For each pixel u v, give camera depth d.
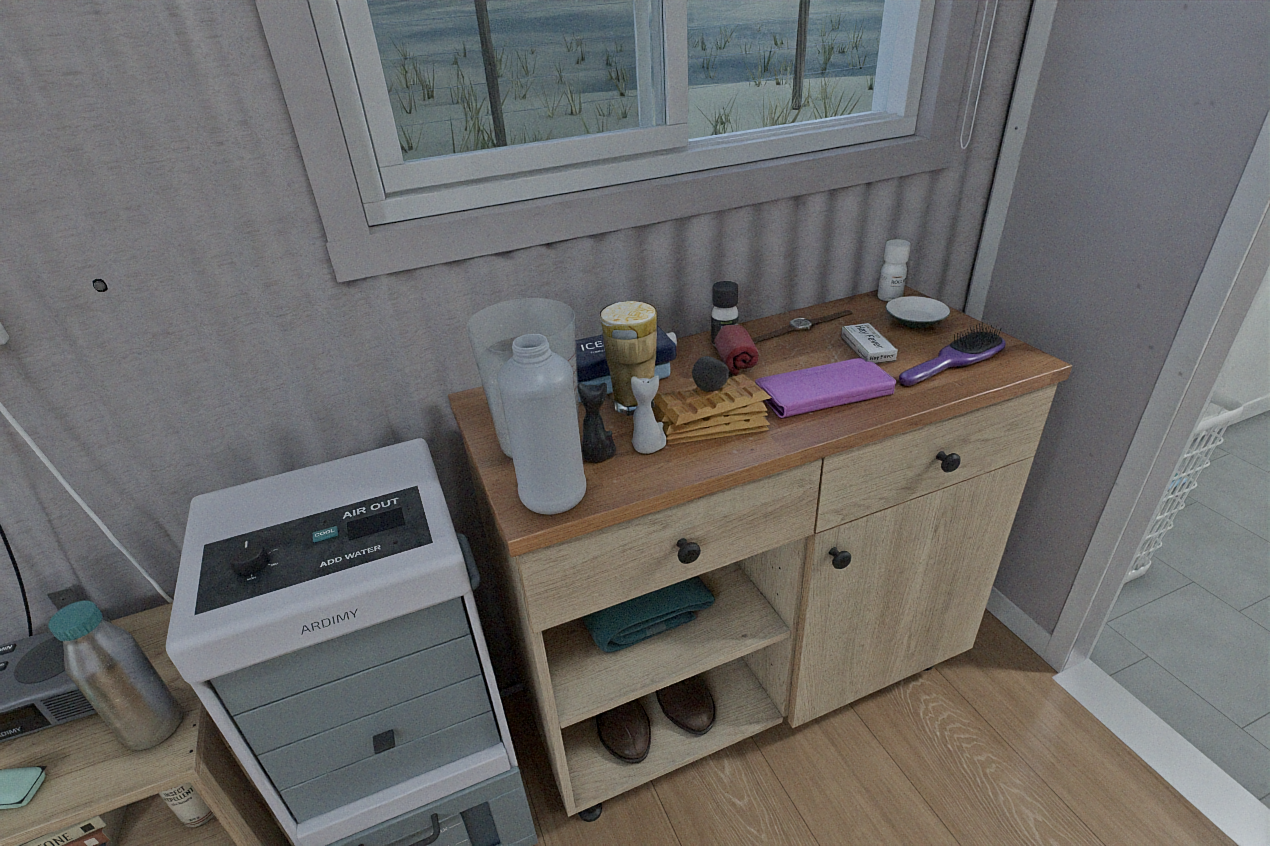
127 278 0.897
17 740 0.906
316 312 1.022
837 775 1.381
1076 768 1.365
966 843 1.264
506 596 1.222
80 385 0.952
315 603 0.808
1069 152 1.221
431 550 0.865
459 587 0.877
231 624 0.785
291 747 0.931
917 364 1.137
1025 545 1.545
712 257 1.218
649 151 1.121
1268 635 1.590
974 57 1.228
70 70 0.790
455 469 1.249
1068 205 1.248
